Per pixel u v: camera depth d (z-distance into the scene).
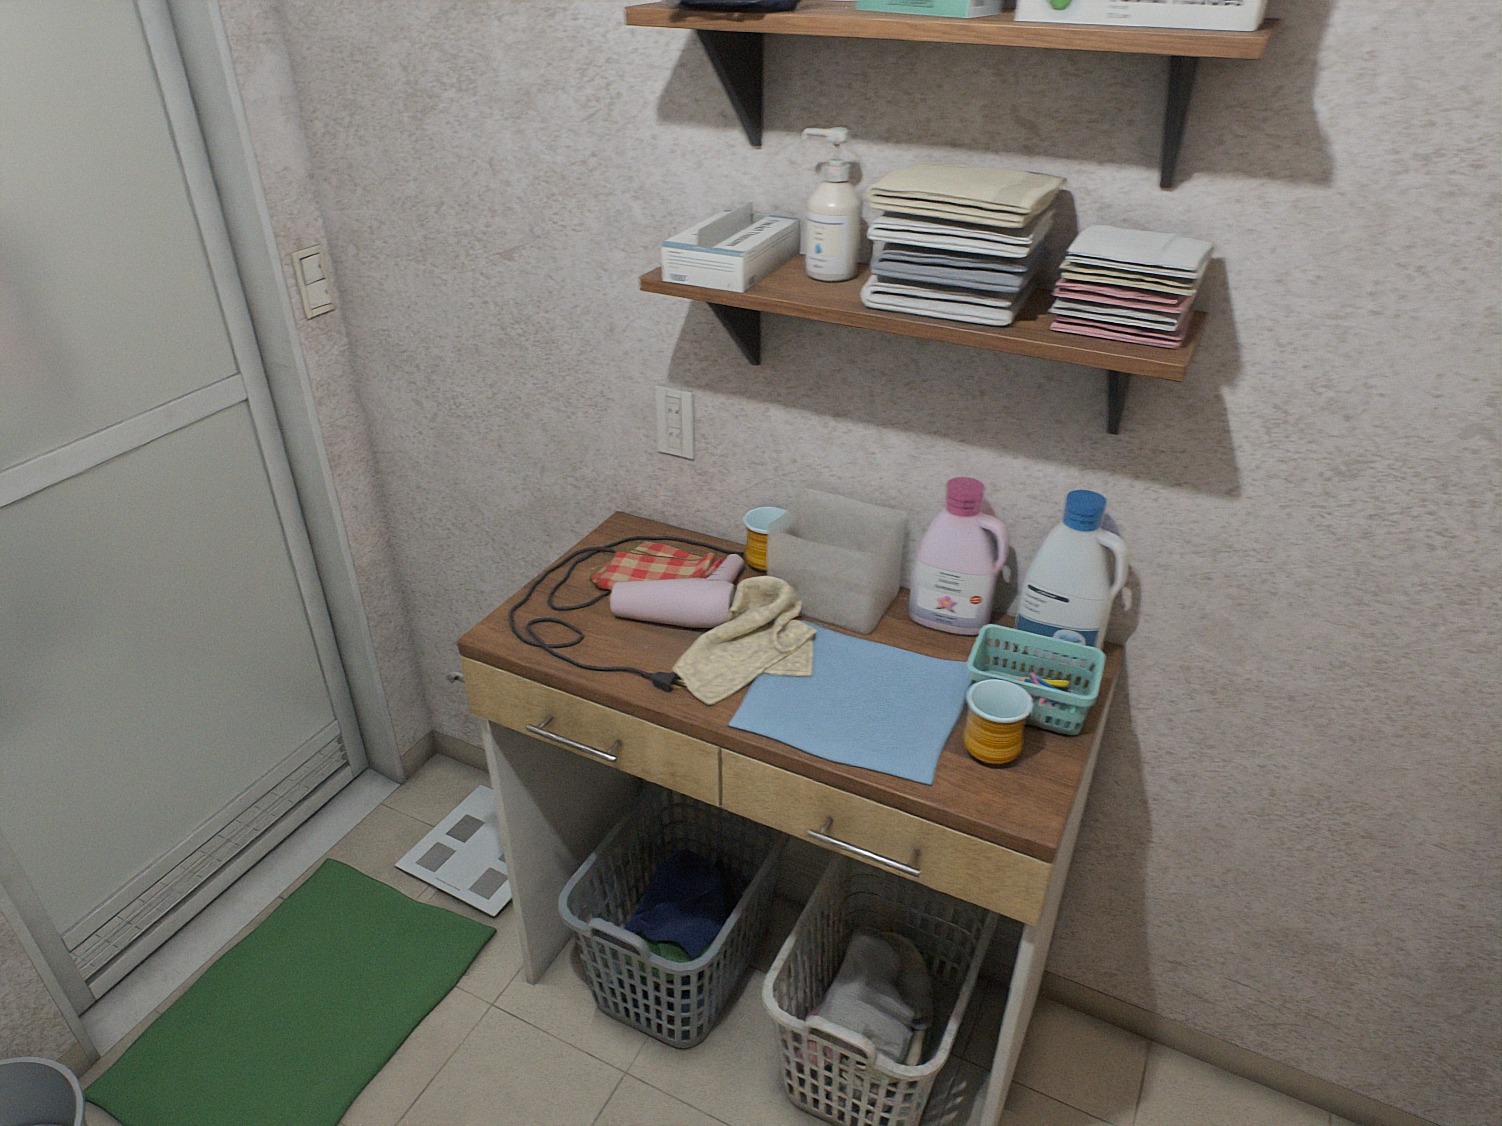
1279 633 1.437
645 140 1.513
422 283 1.848
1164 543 1.450
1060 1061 1.897
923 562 1.531
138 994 2.003
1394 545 1.312
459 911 2.177
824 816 1.375
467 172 1.685
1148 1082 1.864
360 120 1.734
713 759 1.421
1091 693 1.351
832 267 1.355
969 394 1.475
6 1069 1.637
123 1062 1.880
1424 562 1.305
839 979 1.867
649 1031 1.923
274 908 2.183
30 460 1.616
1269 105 1.147
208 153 1.752
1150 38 0.997
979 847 1.273
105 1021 1.954
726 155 1.467
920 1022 1.843
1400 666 1.383
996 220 1.160
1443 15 1.044
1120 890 1.793
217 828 2.130
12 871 1.753
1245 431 1.327
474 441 1.983
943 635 1.570
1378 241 1.162
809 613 1.618
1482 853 1.458
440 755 2.574
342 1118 1.807
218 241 1.806
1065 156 1.267
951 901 1.920
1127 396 1.374
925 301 1.253
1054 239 1.320
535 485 1.966
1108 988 1.921
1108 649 1.541
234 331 1.879
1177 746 1.600
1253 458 1.339
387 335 1.951
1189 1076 1.873
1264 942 1.706
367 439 2.114
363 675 2.327
